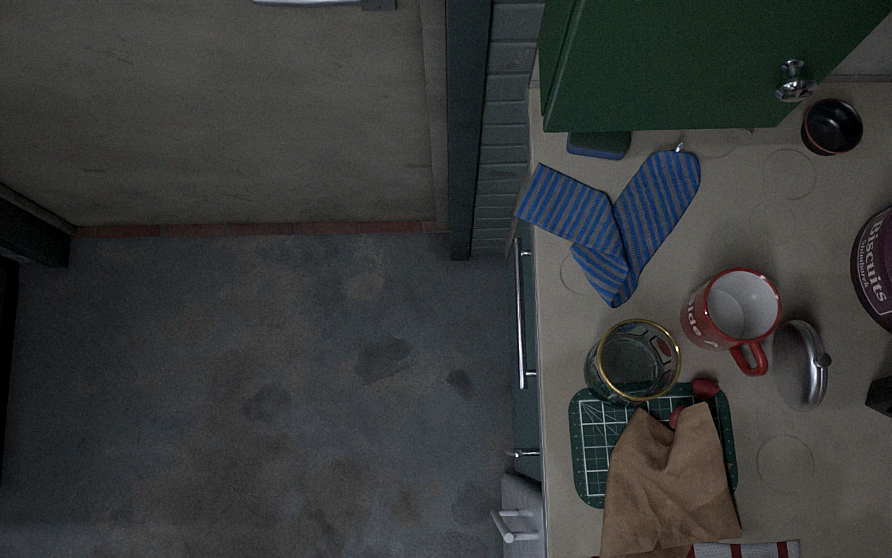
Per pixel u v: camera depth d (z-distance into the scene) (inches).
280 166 56.49
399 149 53.53
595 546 32.16
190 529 65.46
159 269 70.34
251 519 65.62
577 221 34.99
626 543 31.35
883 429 33.15
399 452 66.76
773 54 25.53
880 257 31.97
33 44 38.83
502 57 34.26
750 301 33.00
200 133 50.39
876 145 35.96
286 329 69.11
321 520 65.58
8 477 66.38
